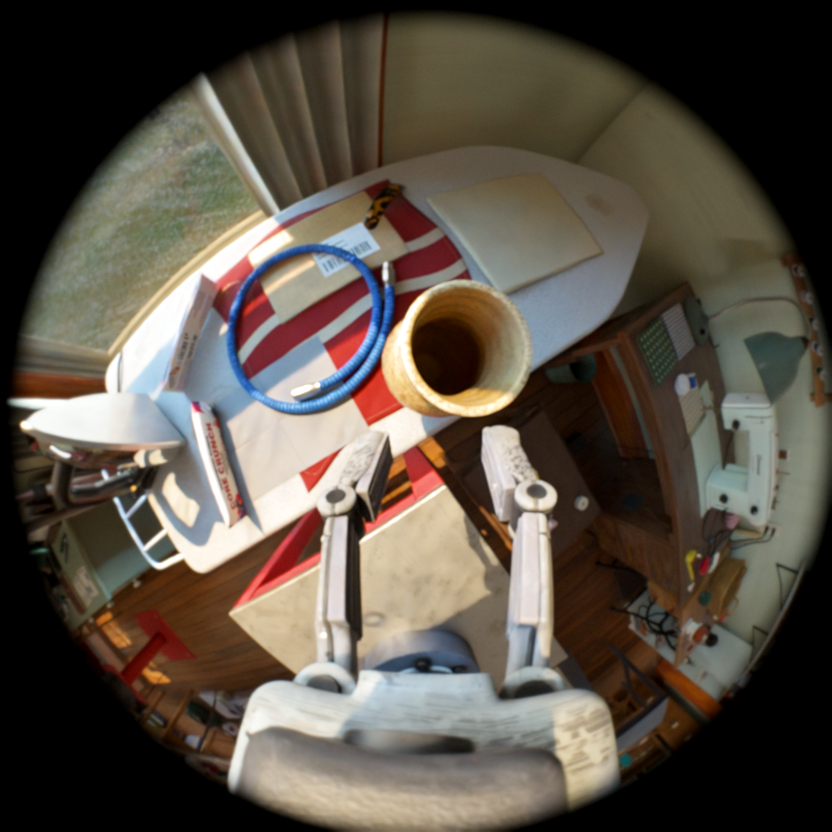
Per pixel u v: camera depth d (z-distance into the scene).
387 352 0.196
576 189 0.324
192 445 0.275
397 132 0.318
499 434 0.098
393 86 0.204
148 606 1.014
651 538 0.718
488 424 1.234
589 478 1.324
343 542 0.061
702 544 0.570
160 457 0.225
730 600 0.558
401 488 1.199
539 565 0.051
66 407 0.104
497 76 0.210
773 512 0.422
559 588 1.346
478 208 0.302
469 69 0.189
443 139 0.376
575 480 0.803
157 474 0.267
